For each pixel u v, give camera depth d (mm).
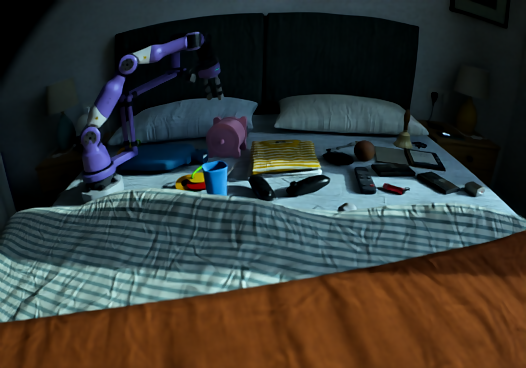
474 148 1679
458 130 1825
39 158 1521
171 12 1287
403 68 1661
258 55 1500
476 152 1695
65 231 622
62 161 1259
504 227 706
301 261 604
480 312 512
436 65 1738
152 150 1060
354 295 528
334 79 1646
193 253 598
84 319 427
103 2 1106
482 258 628
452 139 1656
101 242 600
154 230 639
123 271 546
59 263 541
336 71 1620
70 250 573
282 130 1410
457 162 1280
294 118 1313
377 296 529
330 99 1416
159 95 1496
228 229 641
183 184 930
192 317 465
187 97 1546
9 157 1419
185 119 1225
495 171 2264
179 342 426
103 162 809
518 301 535
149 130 1197
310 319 483
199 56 846
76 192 920
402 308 511
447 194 1025
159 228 642
